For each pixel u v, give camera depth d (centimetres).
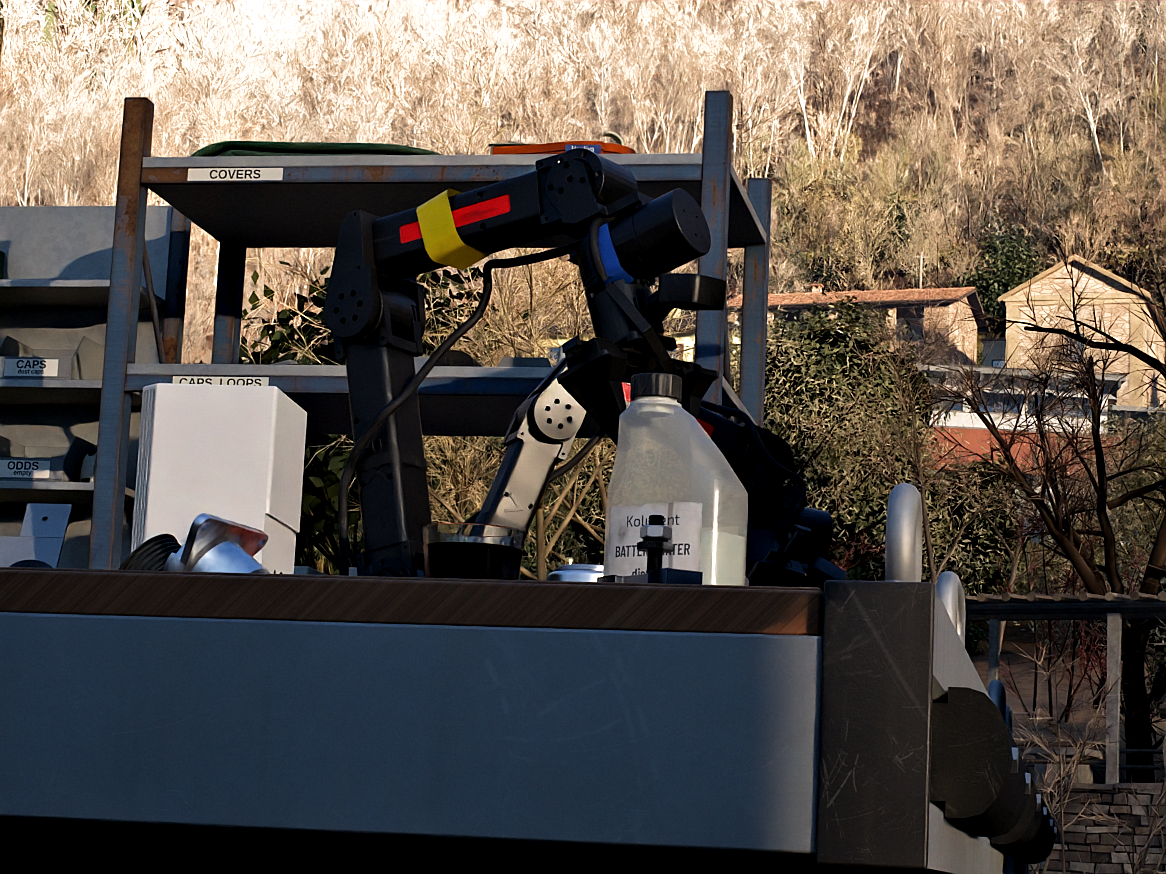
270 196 440.5
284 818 126.5
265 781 127.0
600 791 123.9
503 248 239.7
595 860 133.4
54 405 478.7
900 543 134.9
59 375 461.0
